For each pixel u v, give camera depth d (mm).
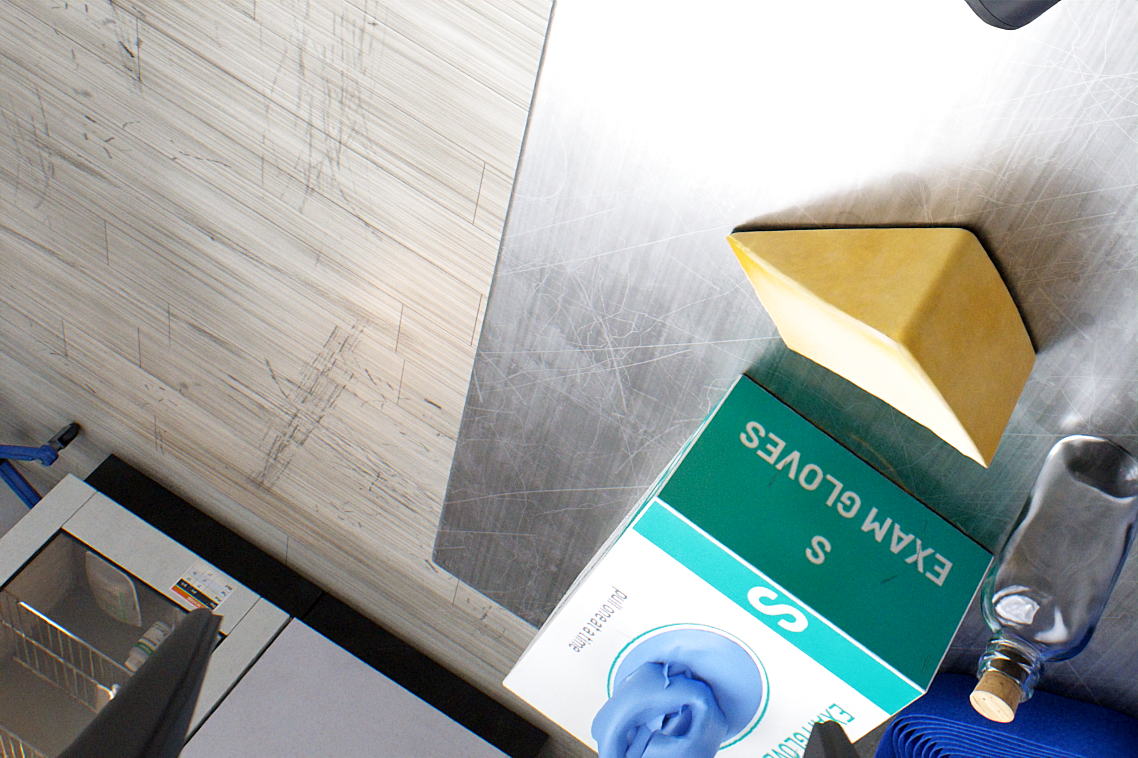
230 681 3226
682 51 567
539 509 814
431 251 2497
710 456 641
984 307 553
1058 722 700
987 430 546
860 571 640
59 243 3022
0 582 3213
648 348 687
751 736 709
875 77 535
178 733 149
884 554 648
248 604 3327
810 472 655
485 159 2293
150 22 2447
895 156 554
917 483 662
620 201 634
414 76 2248
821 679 651
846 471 662
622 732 691
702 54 564
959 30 508
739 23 547
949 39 512
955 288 542
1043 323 572
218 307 2906
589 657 730
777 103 563
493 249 2421
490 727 3403
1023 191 538
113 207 2848
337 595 3464
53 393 3462
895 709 641
